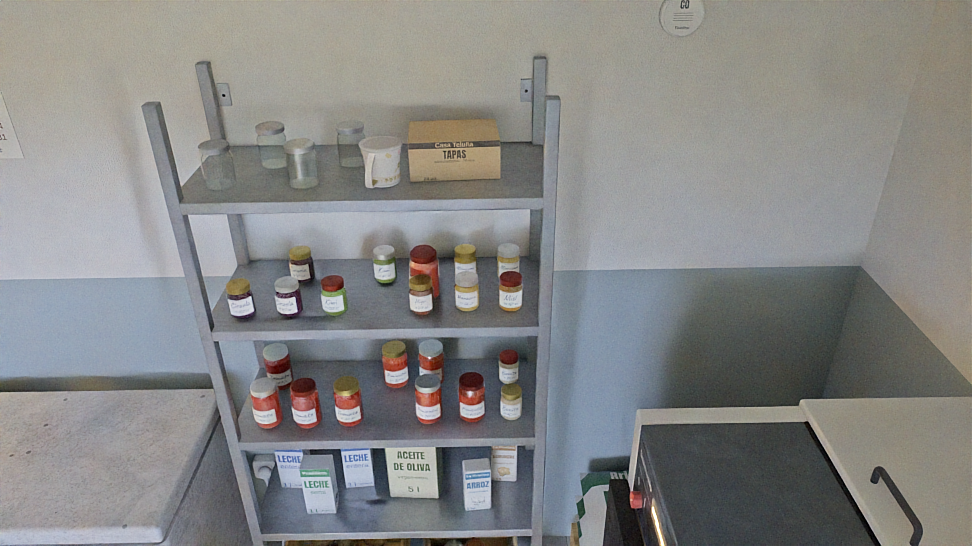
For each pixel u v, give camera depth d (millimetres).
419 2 1818
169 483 1953
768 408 1544
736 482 1365
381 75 1909
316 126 1977
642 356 2390
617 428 2549
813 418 1484
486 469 2229
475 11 1830
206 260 2185
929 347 1889
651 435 1477
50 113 1949
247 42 1862
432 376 2074
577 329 2332
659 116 1976
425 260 1894
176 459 2031
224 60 1884
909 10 1843
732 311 2304
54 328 2303
